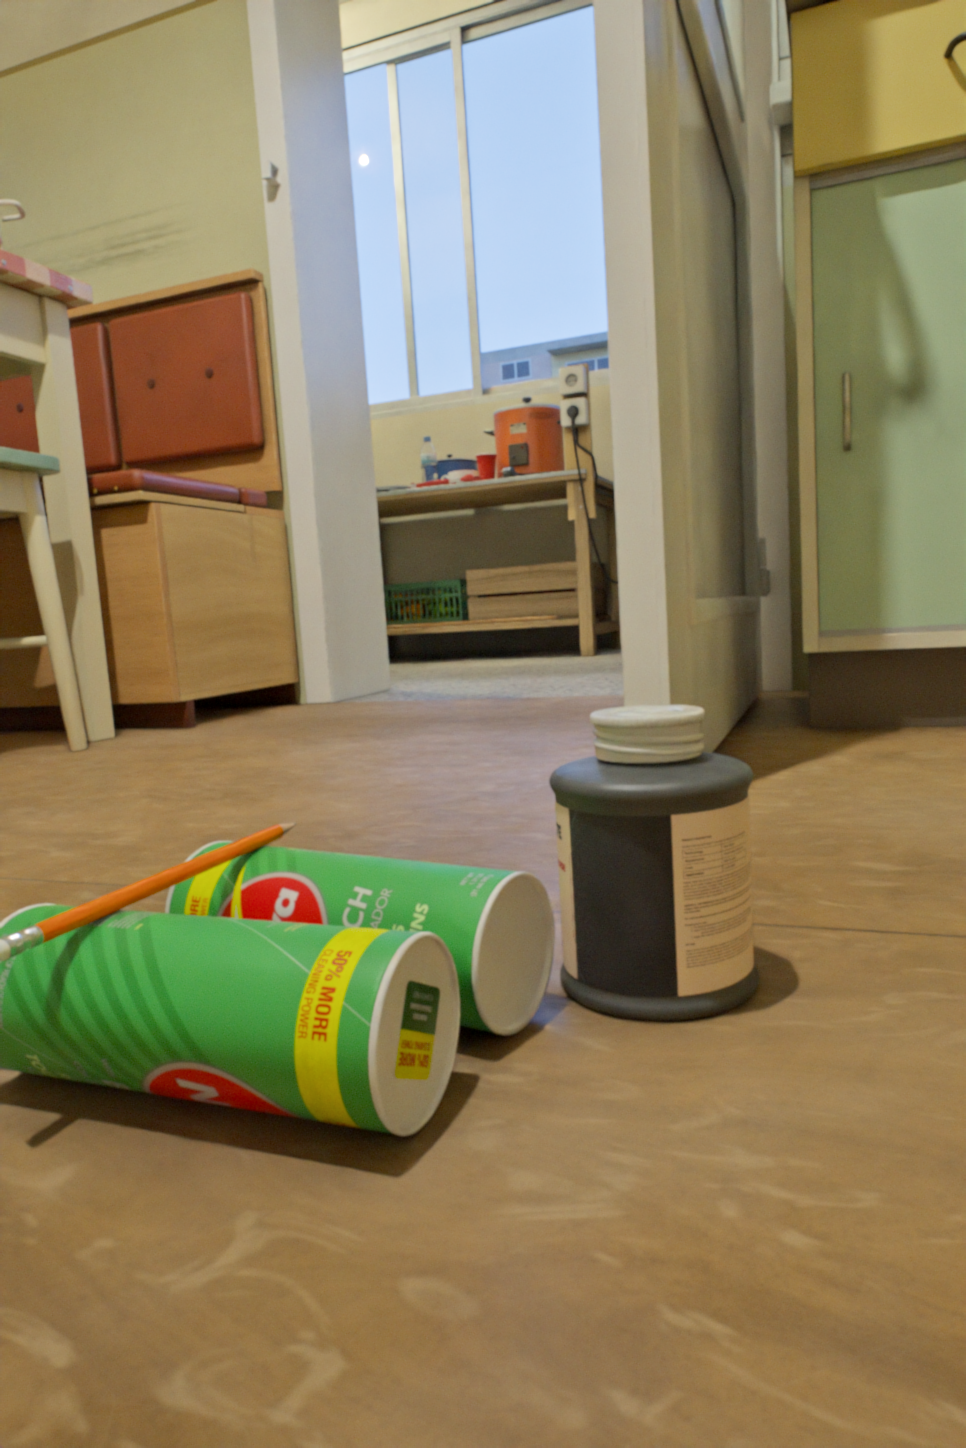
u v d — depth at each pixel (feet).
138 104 6.493
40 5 6.670
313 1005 0.985
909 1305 0.744
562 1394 0.680
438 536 12.665
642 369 2.438
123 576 5.354
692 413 3.277
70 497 4.909
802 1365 0.693
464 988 1.186
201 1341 0.753
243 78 6.184
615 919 1.277
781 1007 1.293
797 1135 0.986
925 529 3.546
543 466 10.828
